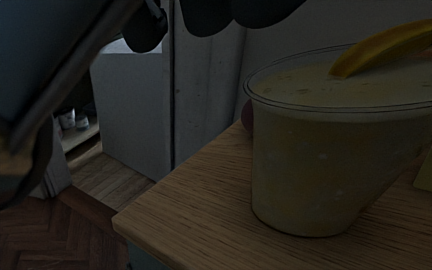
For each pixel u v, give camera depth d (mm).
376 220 183
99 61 1511
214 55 456
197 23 82
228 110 494
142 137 1460
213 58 460
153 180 1564
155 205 265
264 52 418
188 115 577
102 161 1914
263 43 413
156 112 1265
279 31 389
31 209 1743
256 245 198
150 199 274
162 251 222
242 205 230
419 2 283
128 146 1636
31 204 1788
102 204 1539
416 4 285
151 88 1223
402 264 159
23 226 1632
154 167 1483
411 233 170
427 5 280
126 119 1524
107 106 1651
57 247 1398
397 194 193
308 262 177
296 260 181
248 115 273
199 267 200
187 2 79
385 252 167
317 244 184
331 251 178
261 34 409
